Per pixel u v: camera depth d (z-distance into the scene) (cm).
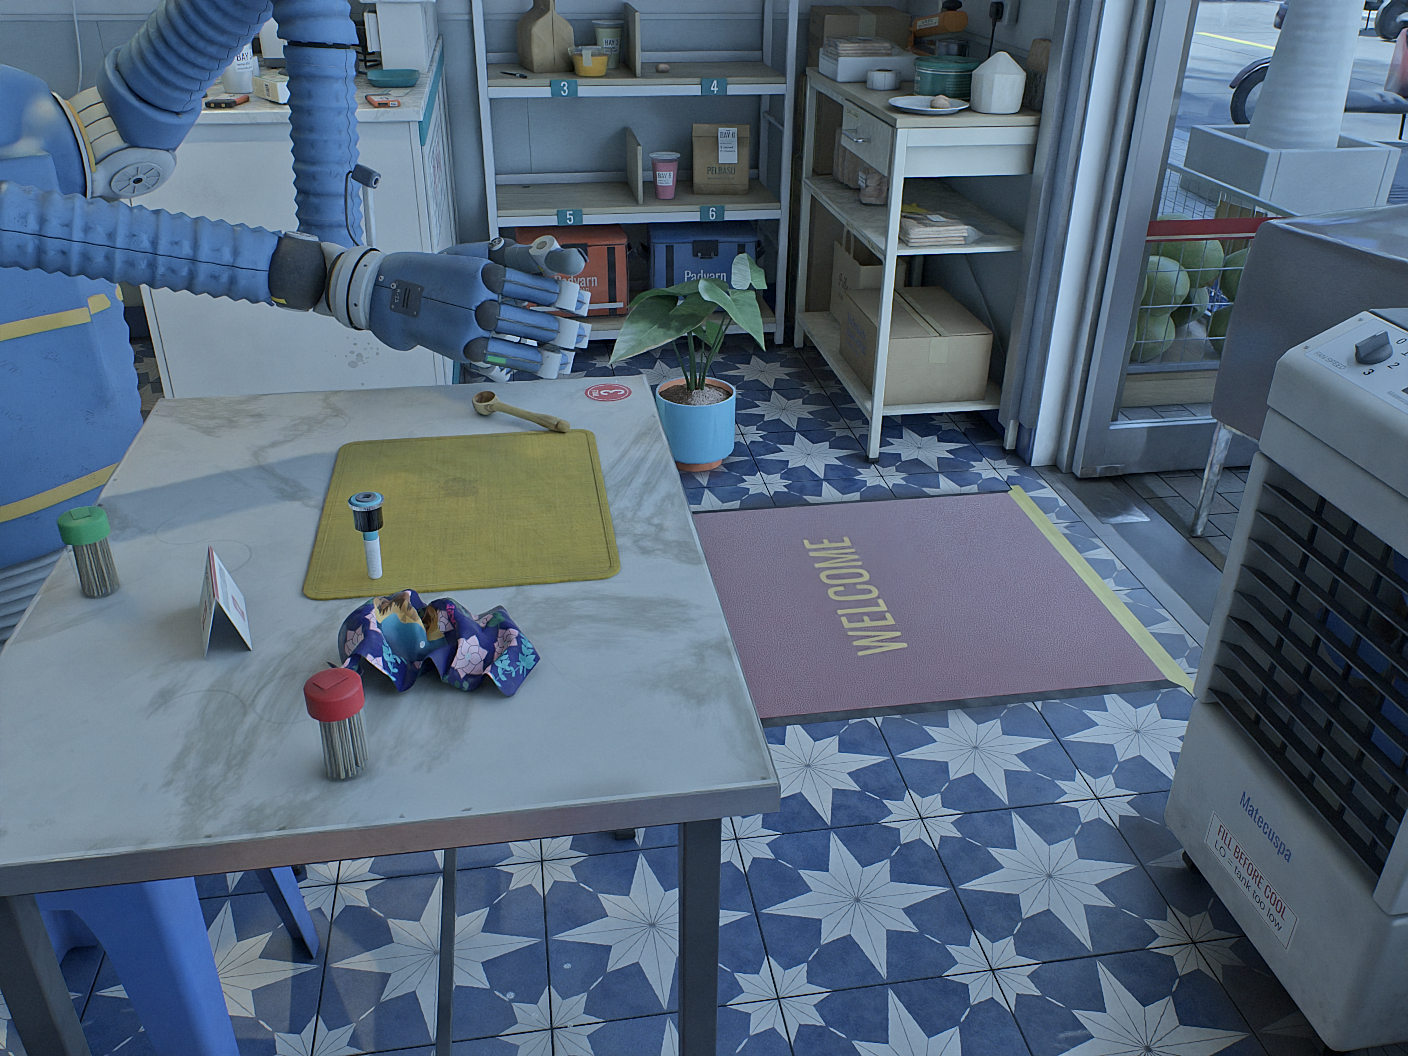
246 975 157.8
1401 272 209.0
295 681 92.9
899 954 162.4
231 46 146.5
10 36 331.3
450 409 141.3
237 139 232.7
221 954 160.8
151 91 150.7
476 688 91.5
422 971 158.7
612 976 158.4
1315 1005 143.6
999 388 312.8
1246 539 151.4
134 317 373.1
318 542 111.9
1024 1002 155.6
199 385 254.7
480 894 171.0
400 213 244.7
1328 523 140.2
